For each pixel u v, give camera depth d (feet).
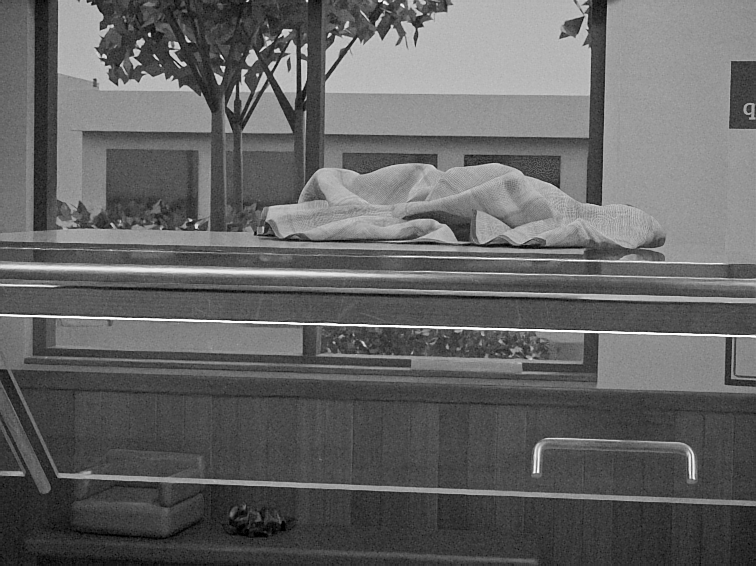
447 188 3.554
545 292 4.174
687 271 2.836
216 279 4.277
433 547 15.601
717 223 16.328
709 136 16.295
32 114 17.321
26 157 17.170
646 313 3.660
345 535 16.076
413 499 16.827
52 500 17.302
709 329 3.645
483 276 4.203
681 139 16.330
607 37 16.369
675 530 16.515
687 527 16.499
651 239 3.473
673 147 16.343
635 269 2.847
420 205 3.470
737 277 2.826
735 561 16.457
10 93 17.153
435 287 4.207
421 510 16.823
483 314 3.705
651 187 16.390
